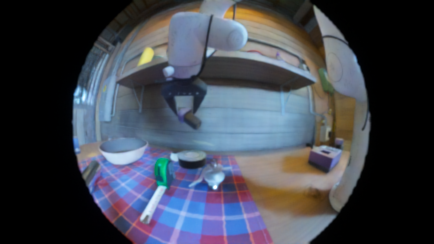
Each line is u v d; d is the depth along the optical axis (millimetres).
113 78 394
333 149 149
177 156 287
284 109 488
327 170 113
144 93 472
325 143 492
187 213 95
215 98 484
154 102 476
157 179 132
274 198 125
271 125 492
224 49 140
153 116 477
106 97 358
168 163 170
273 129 493
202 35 97
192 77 163
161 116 478
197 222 78
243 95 487
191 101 481
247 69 367
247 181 207
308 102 499
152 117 477
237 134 488
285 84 445
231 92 485
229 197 149
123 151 236
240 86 486
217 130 486
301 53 495
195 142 484
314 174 147
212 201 136
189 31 82
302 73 291
